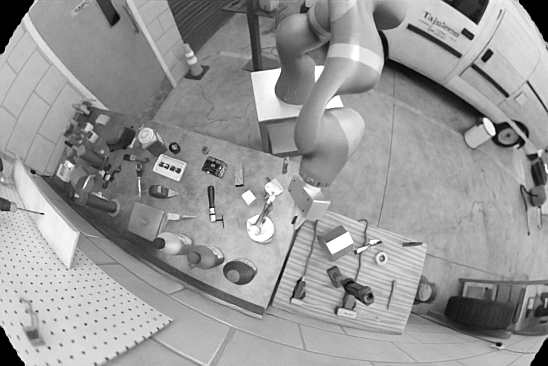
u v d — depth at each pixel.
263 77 1.046
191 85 2.128
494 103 1.462
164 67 1.802
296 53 0.696
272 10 1.407
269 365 0.345
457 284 1.475
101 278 0.340
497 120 1.616
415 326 0.943
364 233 0.877
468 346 0.520
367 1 0.277
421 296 0.940
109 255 0.538
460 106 2.134
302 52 0.699
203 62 2.247
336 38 0.349
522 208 1.678
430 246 1.605
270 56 2.254
